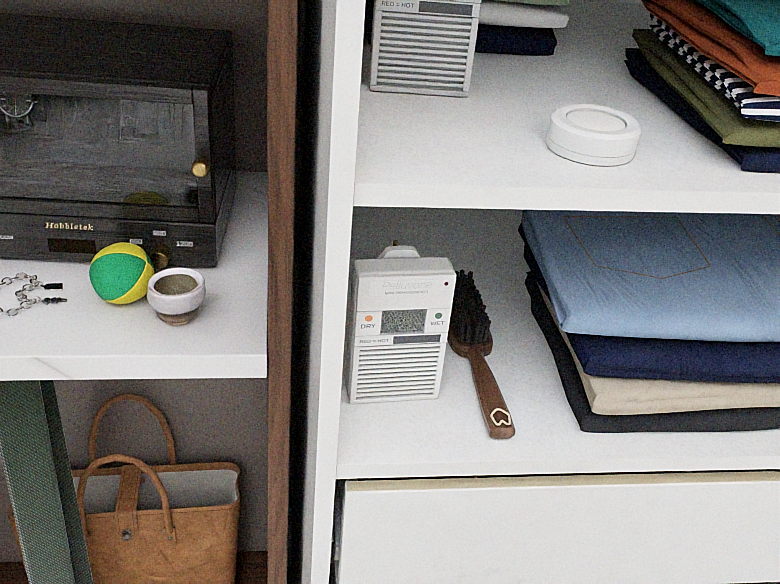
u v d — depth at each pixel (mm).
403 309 754
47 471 1054
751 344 784
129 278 832
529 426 803
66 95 811
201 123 832
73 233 895
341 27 517
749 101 628
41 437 1022
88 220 888
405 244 1079
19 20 938
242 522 1553
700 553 881
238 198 1084
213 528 1348
